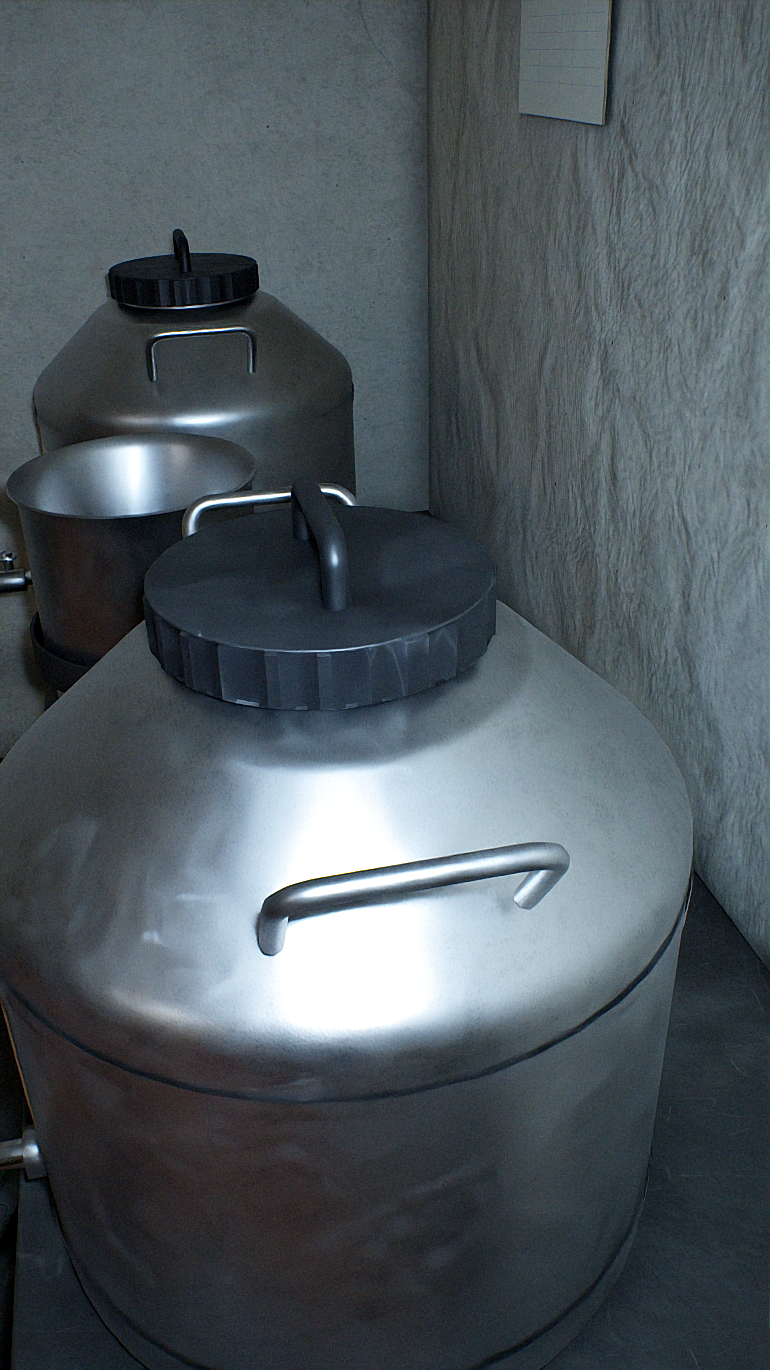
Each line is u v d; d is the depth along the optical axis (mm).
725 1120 734
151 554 844
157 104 1385
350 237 1511
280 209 1475
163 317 1177
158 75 1370
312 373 1210
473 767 466
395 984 430
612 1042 487
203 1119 449
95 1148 499
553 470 1170
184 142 1412
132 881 456
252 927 436
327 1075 427
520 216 1162
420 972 432
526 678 509
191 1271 509
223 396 1148
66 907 466
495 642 526
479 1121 456
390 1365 527
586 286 1022
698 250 819
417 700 480
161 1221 497
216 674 469
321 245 1508
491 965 439
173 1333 546
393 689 468
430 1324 517
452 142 1354
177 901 446
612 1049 490
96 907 459
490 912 446
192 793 459
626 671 1055
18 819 511
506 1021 437
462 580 503
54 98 1357
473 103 1260
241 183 1449
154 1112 458
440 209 1446
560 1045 456
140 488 1003
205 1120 449
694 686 922
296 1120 437
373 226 1511
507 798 468
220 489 984
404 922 437
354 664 457
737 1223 670
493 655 516
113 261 1460
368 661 455
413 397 1636
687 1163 706
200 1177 469
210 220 1463
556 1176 503
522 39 1070
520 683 504
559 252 1073
